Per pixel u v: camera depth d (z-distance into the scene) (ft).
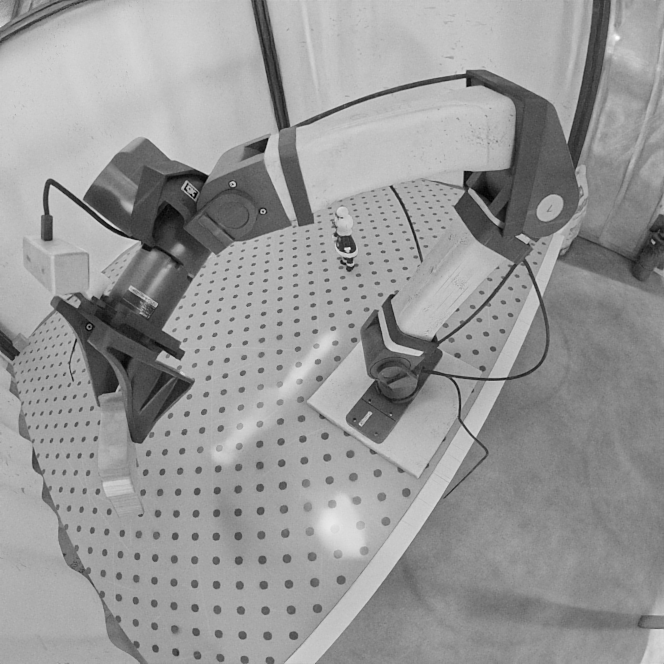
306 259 2.549
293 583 1.204
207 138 3.202
